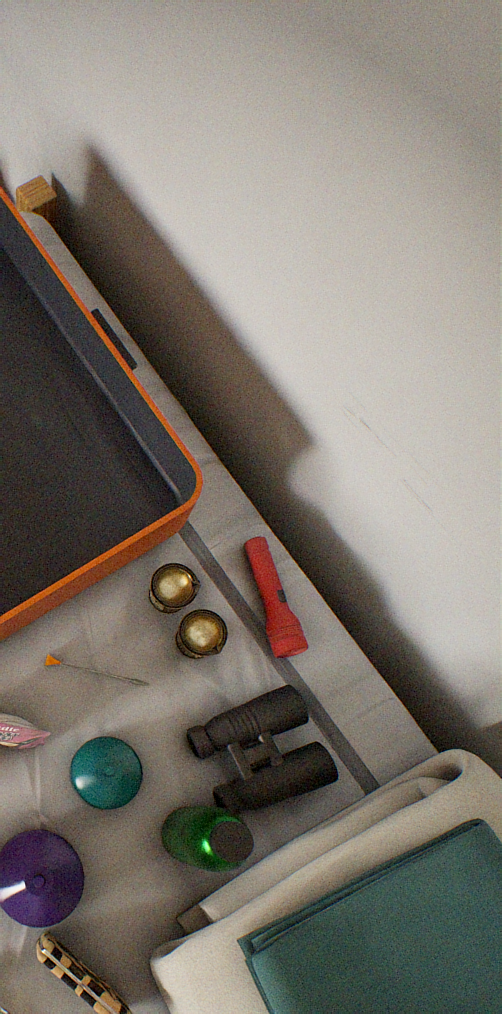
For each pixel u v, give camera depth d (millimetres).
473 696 1002
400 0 625
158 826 978
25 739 922
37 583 1005
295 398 996
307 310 889
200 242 1001
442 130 639
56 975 861
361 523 1014
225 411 1166
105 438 1044
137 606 1046
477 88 603
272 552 1063
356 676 1022
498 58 584
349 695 1015
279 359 983
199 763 996
